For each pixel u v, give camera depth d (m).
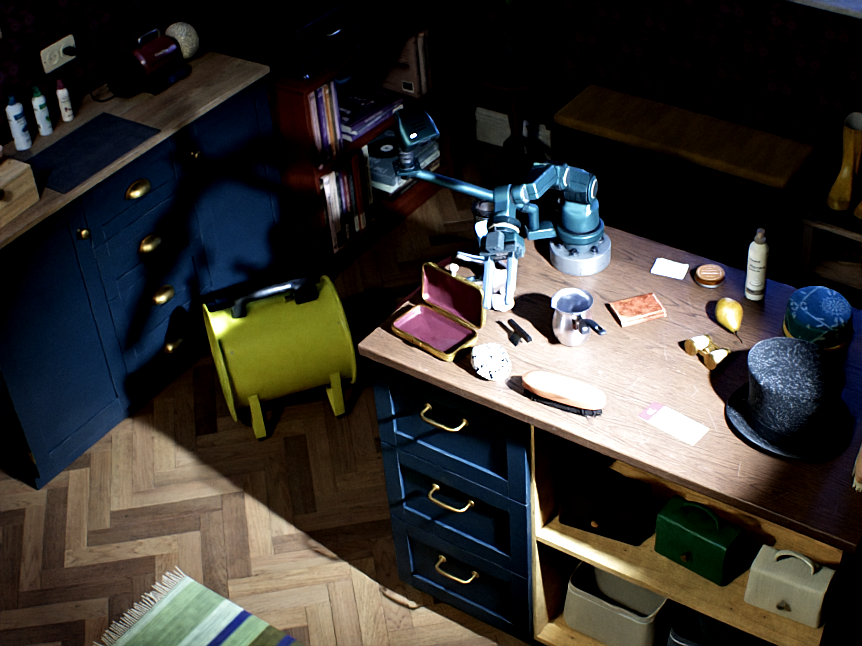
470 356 2.797
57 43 3.832
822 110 4.265
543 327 2.858
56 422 3.760
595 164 4.545
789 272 4.442
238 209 4.169
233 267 4.244
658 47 4.544
